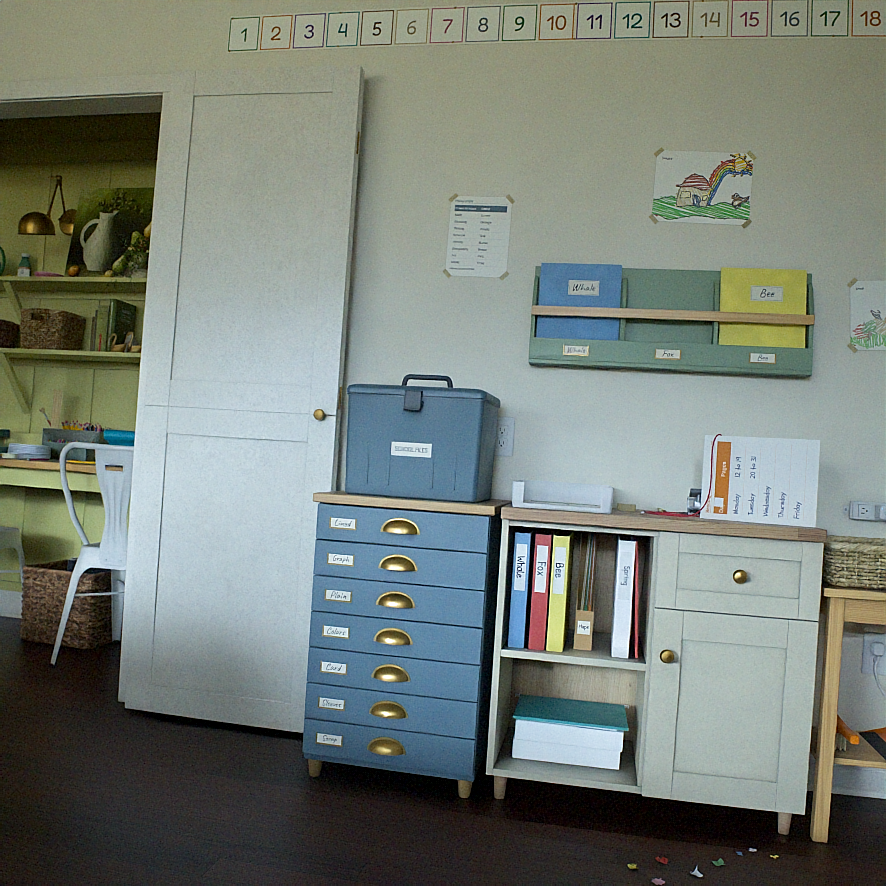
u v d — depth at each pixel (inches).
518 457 100.31
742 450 84.29
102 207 151.71
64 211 151.86
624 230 98.88
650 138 98.67
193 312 104.79
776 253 95.51
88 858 66.79
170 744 94.39
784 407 94.78
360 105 102.55
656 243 98.13
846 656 92.54
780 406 94.86
